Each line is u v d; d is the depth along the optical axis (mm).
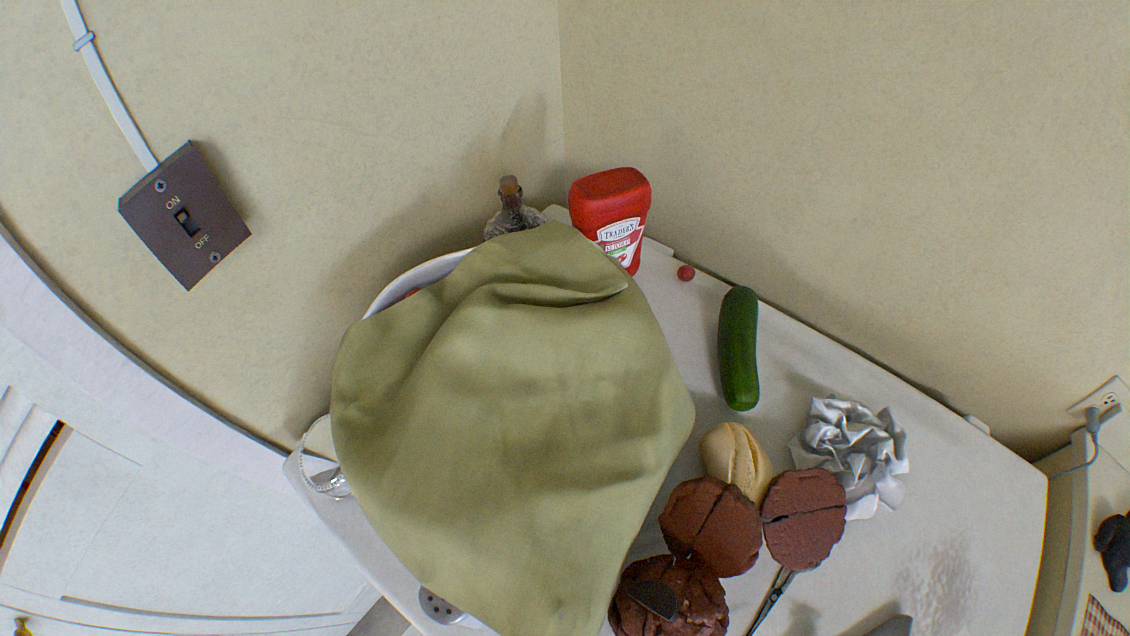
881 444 321
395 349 344
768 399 403
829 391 403
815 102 355
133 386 205
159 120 168
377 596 876
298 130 278
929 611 233
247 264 292
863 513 294
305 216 327
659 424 286
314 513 333
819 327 569
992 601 211
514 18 408
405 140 385
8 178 69
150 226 178
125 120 141
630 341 314
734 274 615
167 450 271
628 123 536
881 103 305
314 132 293
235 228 243
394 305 350
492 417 277
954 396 451
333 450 332
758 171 465
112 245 169
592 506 242
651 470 267
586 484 250
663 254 537
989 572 235
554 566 215
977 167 267
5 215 74
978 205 289
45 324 120
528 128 546
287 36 222
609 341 308
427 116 392
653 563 291
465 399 277
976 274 333
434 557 216
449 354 289
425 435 256
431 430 259
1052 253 238
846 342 549
